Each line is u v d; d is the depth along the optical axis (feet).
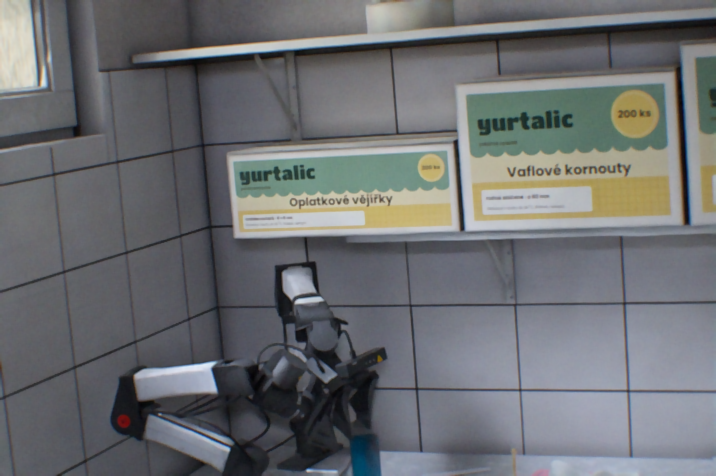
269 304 11.288
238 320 11.414
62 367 9.374
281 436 11.434
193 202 11.128
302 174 9.928
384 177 9.707
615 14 9.936
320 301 9.905
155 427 9.374
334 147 9.809
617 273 10.206
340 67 10.753
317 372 9.324
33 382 9.059
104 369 9.862
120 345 10.068
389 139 10.108
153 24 10.635
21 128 9.295
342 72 10.753
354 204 9.818
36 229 9.137
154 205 10.562
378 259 10.881
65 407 9.394
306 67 10.855
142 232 10.390
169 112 10.810
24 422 8.953
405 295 10.845
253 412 11.495
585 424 10.471
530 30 9.469
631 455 10.379
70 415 9.447
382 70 10.632
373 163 9.720
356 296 10.997
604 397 10.385
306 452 10.631
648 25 9.862
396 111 10.646
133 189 10.284
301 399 9.277
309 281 10.231
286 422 11.397
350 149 9.767
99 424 9.778
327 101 10.835
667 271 10.066
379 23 9.653
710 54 8.760
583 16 10.024
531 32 10.183
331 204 9.880
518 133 9.311
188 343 10.999
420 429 10.977
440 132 10.544
